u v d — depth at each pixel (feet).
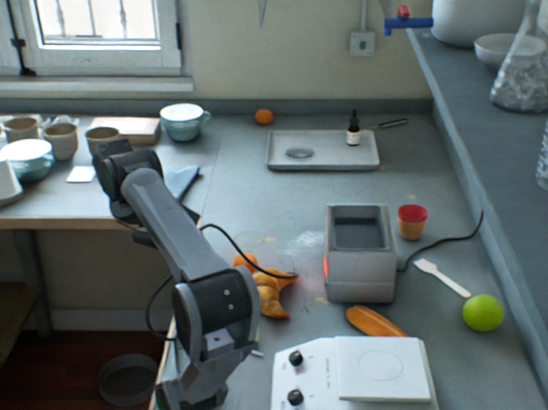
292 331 4.316
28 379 8.170
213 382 2.813
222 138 6.794
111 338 8.744
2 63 7.288
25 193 5.897
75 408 7.766
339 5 6.765
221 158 6.416
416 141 6.655
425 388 3.471
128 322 8.803
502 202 2.391
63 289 8.632
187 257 2.625
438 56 3.721
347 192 5.823
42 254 8.379
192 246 2.680
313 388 3.591
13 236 8.265
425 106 7.190
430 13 6.772
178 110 6.887
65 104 7.340
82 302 8.723
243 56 7.053
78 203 5.737
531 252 2.130
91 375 8.197
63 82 7.243
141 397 7.765
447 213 5.503
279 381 3.752
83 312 8.758
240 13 6.840
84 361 8.401
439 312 4.455
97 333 8.832
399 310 4.477
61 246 8.311
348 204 4.818
